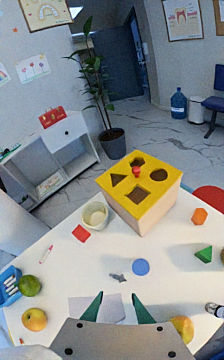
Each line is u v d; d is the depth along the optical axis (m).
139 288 0.248
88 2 1.160
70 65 0.963
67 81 1.041
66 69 0.966
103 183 0.329
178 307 0.192
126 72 2.769
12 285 0.271
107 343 0.055
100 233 0.376
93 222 0.400
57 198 1.242
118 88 3.098
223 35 0.645
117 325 0.080
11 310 0.217
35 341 0.153
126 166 0.352
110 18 2.122
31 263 0.338
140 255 0.305
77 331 0.065
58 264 0.327
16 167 1.082
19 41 0.559
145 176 0.311
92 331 0.068
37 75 0.839
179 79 1.530
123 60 2.530
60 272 0.309
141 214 0.247
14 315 0.206
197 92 1.459
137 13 1.168
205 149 1.211
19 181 0.959
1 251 0.914
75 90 1.142
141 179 0.308
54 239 0.391
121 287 0.258
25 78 0.788
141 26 1.333
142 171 0.325
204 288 0.202
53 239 0.392
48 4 0.448
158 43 1.301
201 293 0.197
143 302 0.221
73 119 0.997
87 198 1.150
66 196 1.231
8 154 0.830
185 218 0.340
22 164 1.137
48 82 0.938
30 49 0.661
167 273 0.256
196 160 1.139
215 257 0.242
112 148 1.289
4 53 0.545
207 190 0.593
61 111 0.960
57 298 0.254
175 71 1.480
